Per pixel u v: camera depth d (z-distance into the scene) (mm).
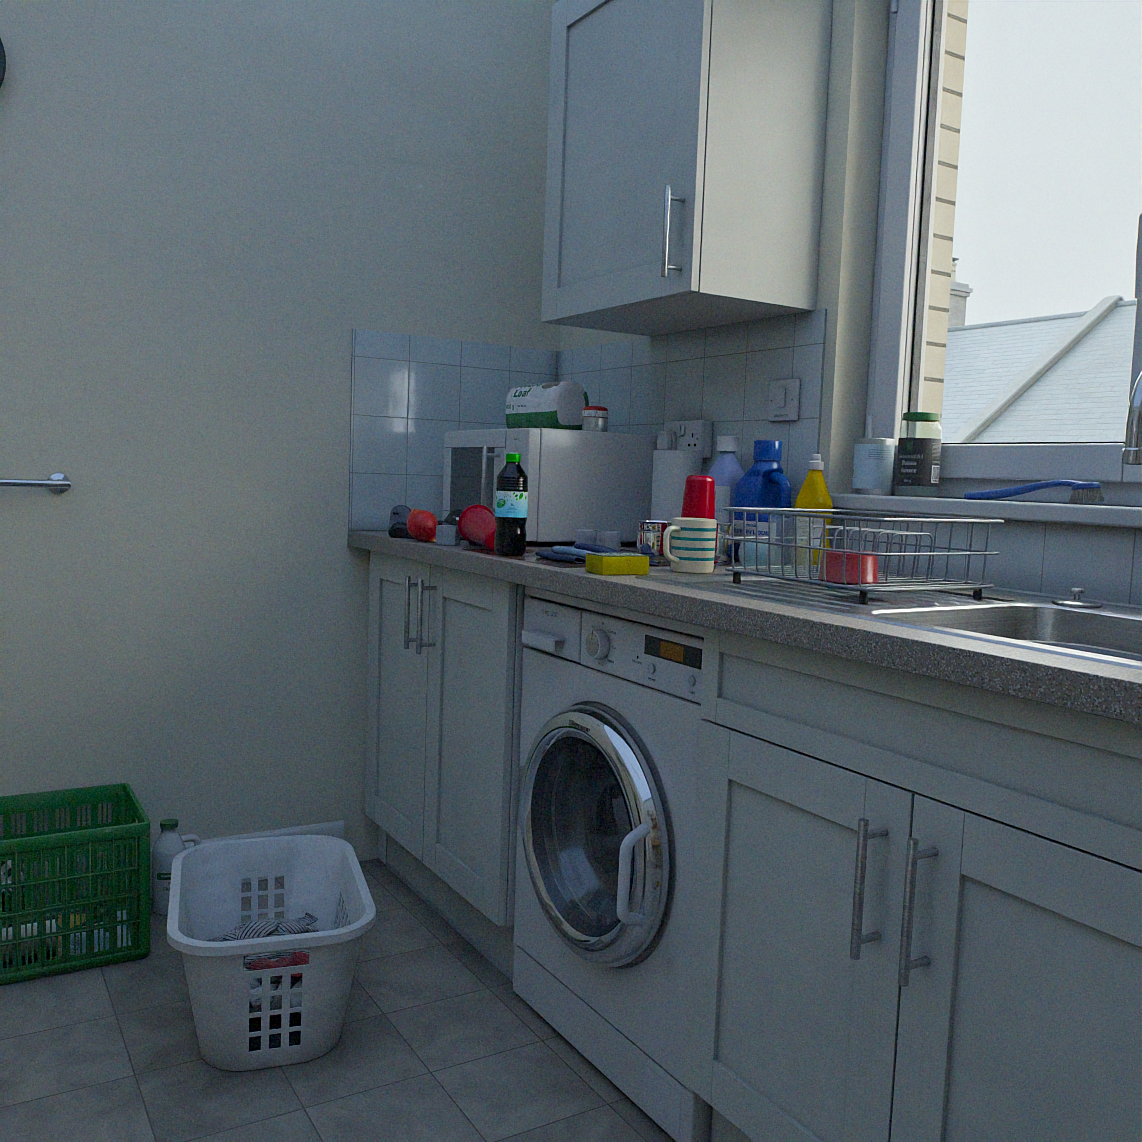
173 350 2476
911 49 2007
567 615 1916
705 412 2440
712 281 1994
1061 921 1057
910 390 2066
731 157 1990
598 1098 1799
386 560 2614
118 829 2181
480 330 2884
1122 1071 1003
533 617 2026
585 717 1797
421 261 2777
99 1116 1694
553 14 2392
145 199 2414
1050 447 1768
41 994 2072
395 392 2765
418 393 2799
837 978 1324
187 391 2501
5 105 2252
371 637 2711
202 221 2483
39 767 2409
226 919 2211
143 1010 2028
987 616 1508
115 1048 1893
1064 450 1746
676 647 1633
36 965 2128
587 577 1731
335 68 2611
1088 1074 1033
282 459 2634
